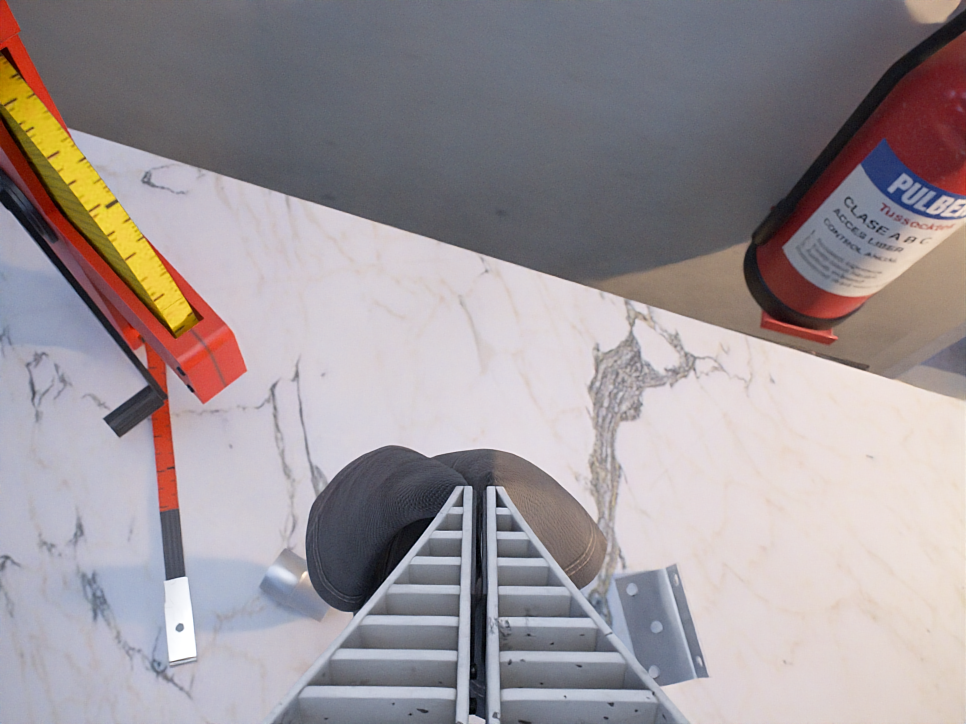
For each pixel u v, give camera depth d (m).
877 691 0.572
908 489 0.632
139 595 0.535
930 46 0.682
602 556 0.305
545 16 0.875
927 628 0.593
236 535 0.557
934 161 0.721
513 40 0.914
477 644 0.249
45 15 1.045
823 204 0.855
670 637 0.566
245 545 0.555
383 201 1.265
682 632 0.568
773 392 0.649
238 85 1.088
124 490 0.559
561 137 1.043
